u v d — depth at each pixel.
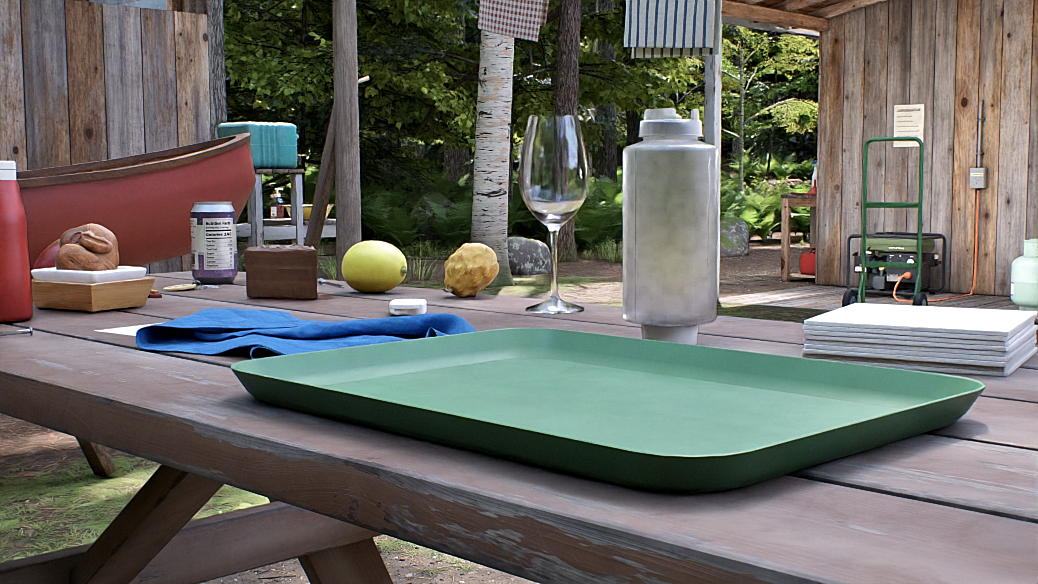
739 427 0.769
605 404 0.849
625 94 16.094
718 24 4.016
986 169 9.204
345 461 0.700
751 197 18.007
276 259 1.607
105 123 5.969
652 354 0.999
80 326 1.331
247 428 0.785
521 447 0.668
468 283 1.611
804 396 0.876
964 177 9.344
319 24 19.722
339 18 5.734
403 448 0.724
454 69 15.537
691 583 0.530
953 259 9.448
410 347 1.012
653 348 1.000
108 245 1.493
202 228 1.825
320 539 2.011
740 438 0.737
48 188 3.779
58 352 1.132
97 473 3.791
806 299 9.066
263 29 15.329
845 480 0.644
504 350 1.074
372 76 14.461
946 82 9.381
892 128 9.696
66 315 1.438
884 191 9.781
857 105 9.877
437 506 0.645
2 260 1.354
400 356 1.002
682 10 4.099
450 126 15.902
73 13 5.815
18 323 1.361
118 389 0.932
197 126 6.348
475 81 16.562
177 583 1.831
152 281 1.519
